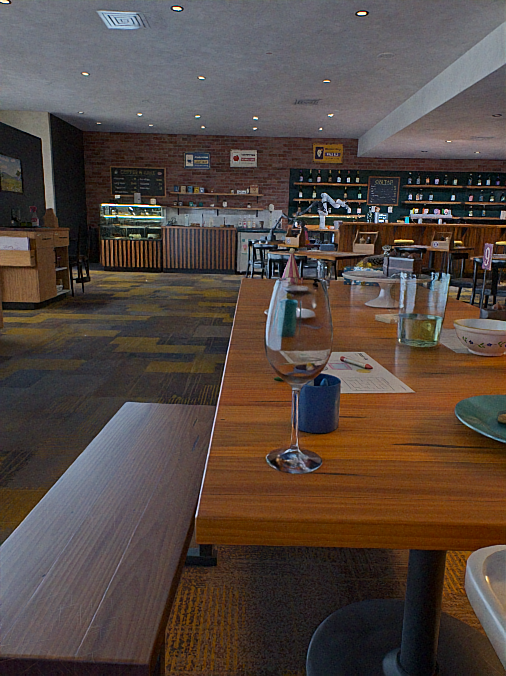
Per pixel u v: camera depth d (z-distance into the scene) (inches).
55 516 40.98
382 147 423.17
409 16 201.36
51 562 35.59
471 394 36.73
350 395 35.80
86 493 44.44
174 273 408.68
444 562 44.18
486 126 328.95
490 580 16.33
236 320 62.08
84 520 40.51
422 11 196.64
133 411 63.52
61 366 145.49
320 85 301.60
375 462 25.81
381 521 20.79
